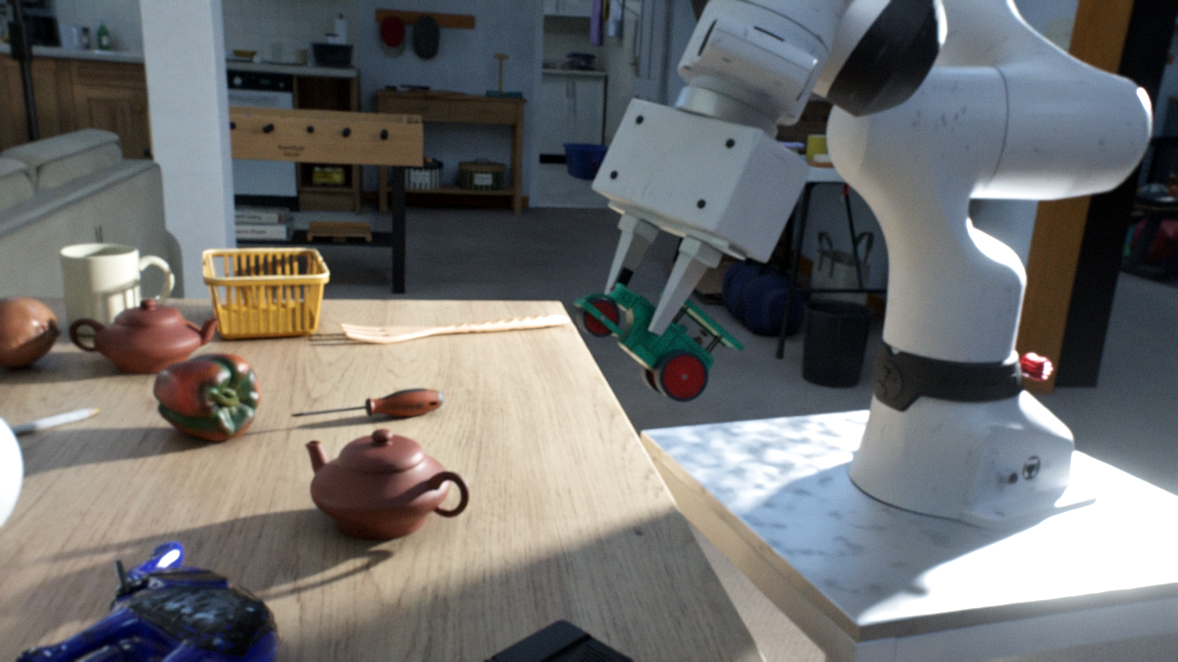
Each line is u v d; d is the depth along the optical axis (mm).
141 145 6278
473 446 934
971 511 908
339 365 1149
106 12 6585
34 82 6107
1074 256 3501
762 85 617
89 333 1210
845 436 1097
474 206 7224
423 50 6843
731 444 1056
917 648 764
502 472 880
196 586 581
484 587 694
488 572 714
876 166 865
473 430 973
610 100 9869
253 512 790
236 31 6723
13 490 681
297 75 6327
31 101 2819
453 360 1186
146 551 728
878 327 4423
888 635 749
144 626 553
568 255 5659
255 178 6418
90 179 2066
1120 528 920
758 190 631
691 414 3231
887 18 717
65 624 641
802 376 3670
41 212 1714
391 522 735
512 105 6752
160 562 650
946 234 868
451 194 7213
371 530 745
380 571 710
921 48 724
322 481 752
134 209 2170
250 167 6396
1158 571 848
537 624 654
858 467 974
